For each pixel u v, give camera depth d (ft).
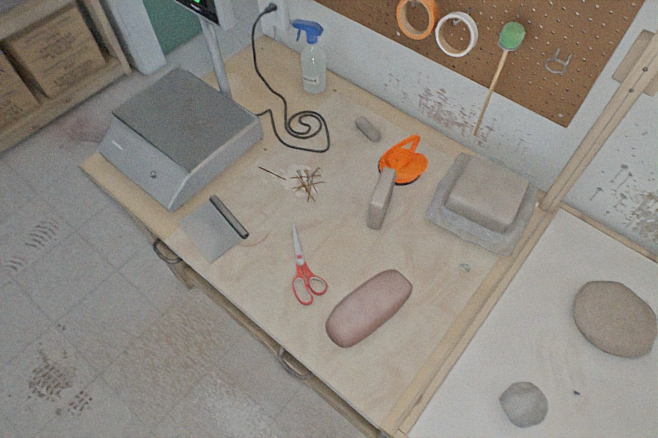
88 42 7.567
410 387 3.036
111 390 5.467
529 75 3.187
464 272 3.467
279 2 4.414
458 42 3.388
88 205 6.871
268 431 5.225
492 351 3.162
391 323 3.261
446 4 3.238
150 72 8.365
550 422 2.921
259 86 4.550
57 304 6.043
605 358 3.132
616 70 2.742
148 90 4.038
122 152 3.860
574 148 3.449
